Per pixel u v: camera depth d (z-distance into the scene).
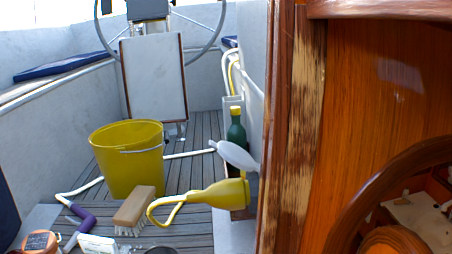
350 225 0.339
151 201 0.822
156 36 1.303
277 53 0.252
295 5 0.238
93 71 1.461
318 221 0.340
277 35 0.248
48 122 0.955
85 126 1.320
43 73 1.139
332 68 0.276
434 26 0.264
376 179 0.319
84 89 1.331
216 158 1.281
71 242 0.603
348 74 0.279
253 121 0.737
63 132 1.078
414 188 1.630
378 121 0.301
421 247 0.203
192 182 1.090
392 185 0.325
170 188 1.054
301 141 0.282
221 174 1.139
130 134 1.068
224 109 0.884
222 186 0.492
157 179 0.943
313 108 0.271
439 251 1.097
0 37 1.060
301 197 0.305
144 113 1.423
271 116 0.283
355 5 0.151
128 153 0.833
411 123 0.307
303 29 0.245
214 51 1.881
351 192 0.330
